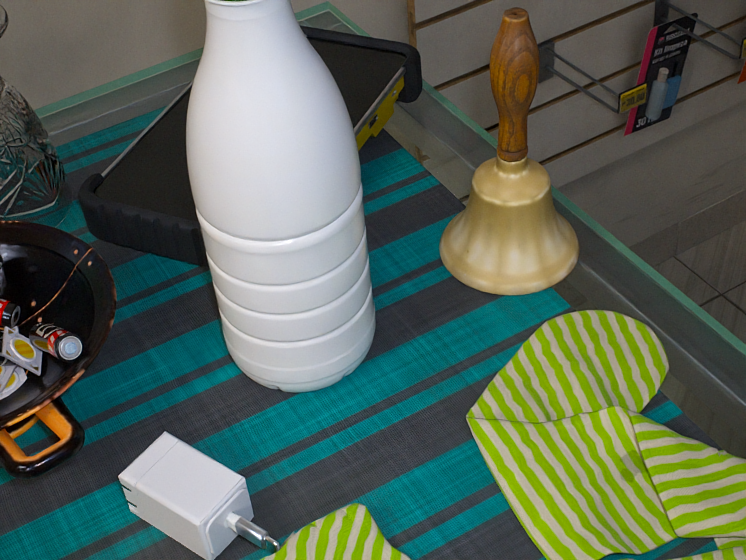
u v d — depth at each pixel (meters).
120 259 0.725
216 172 0.536
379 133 0.800
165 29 1.282
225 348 0.664
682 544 0.551
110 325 0.593
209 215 0.557
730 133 1.956
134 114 0.870
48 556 0.571
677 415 0.606
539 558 0.551
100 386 0.649
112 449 0.616
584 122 1.714
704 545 0.549
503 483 0.573
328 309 0.591
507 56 0.604
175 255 0.702
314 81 0.526
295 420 0.622
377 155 0.782
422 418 0.617
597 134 1.745
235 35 0.503
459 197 1.663
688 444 0.572
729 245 2.090
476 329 0.661
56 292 0.641
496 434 0.590
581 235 0.725
